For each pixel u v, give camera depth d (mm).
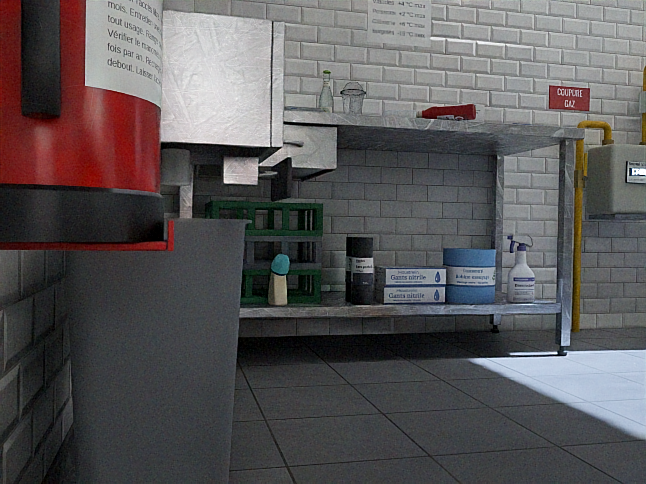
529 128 2260
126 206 385
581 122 2888
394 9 2764
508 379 1960
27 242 380
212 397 752
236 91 1155
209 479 758
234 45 1152
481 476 1179
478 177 2877
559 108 2961
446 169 2839
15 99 351
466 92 2855
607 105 3029
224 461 771
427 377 1969
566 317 2340
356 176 2741
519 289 2336
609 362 2244
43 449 893
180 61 1130
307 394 1744
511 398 1736
